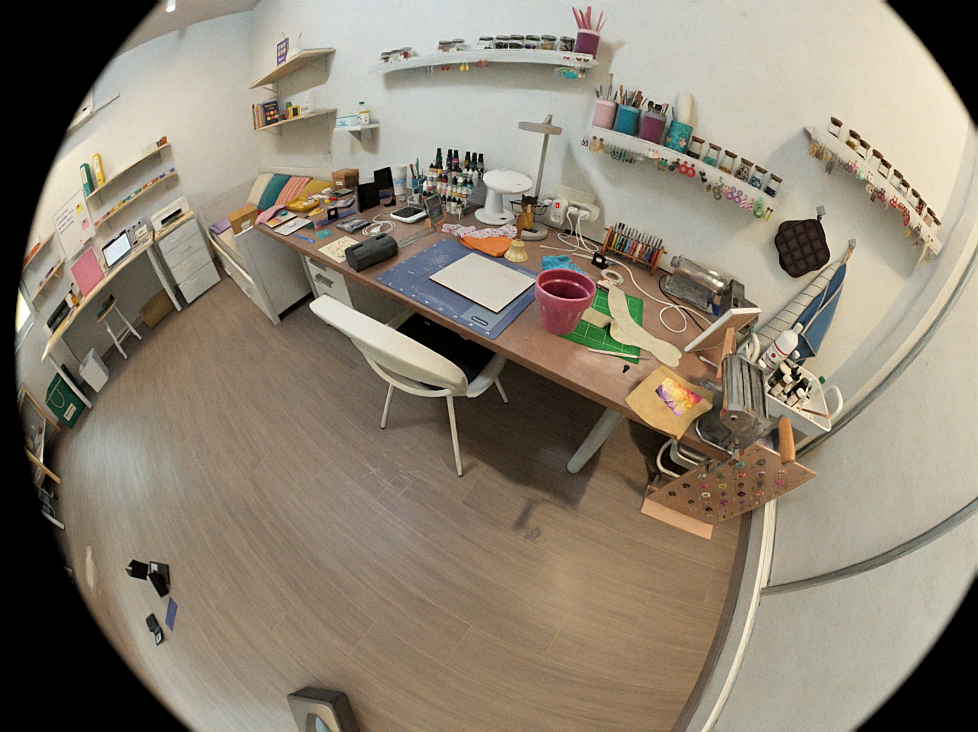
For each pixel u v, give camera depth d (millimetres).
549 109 870
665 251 974
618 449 1325
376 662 565
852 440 651
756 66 423
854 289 644
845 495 568
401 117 1125
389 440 1206
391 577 818
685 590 860
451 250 941
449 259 900
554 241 1089
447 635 703
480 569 901
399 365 696
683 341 781
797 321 825
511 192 918
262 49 926
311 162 1620
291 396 1247
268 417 1136
